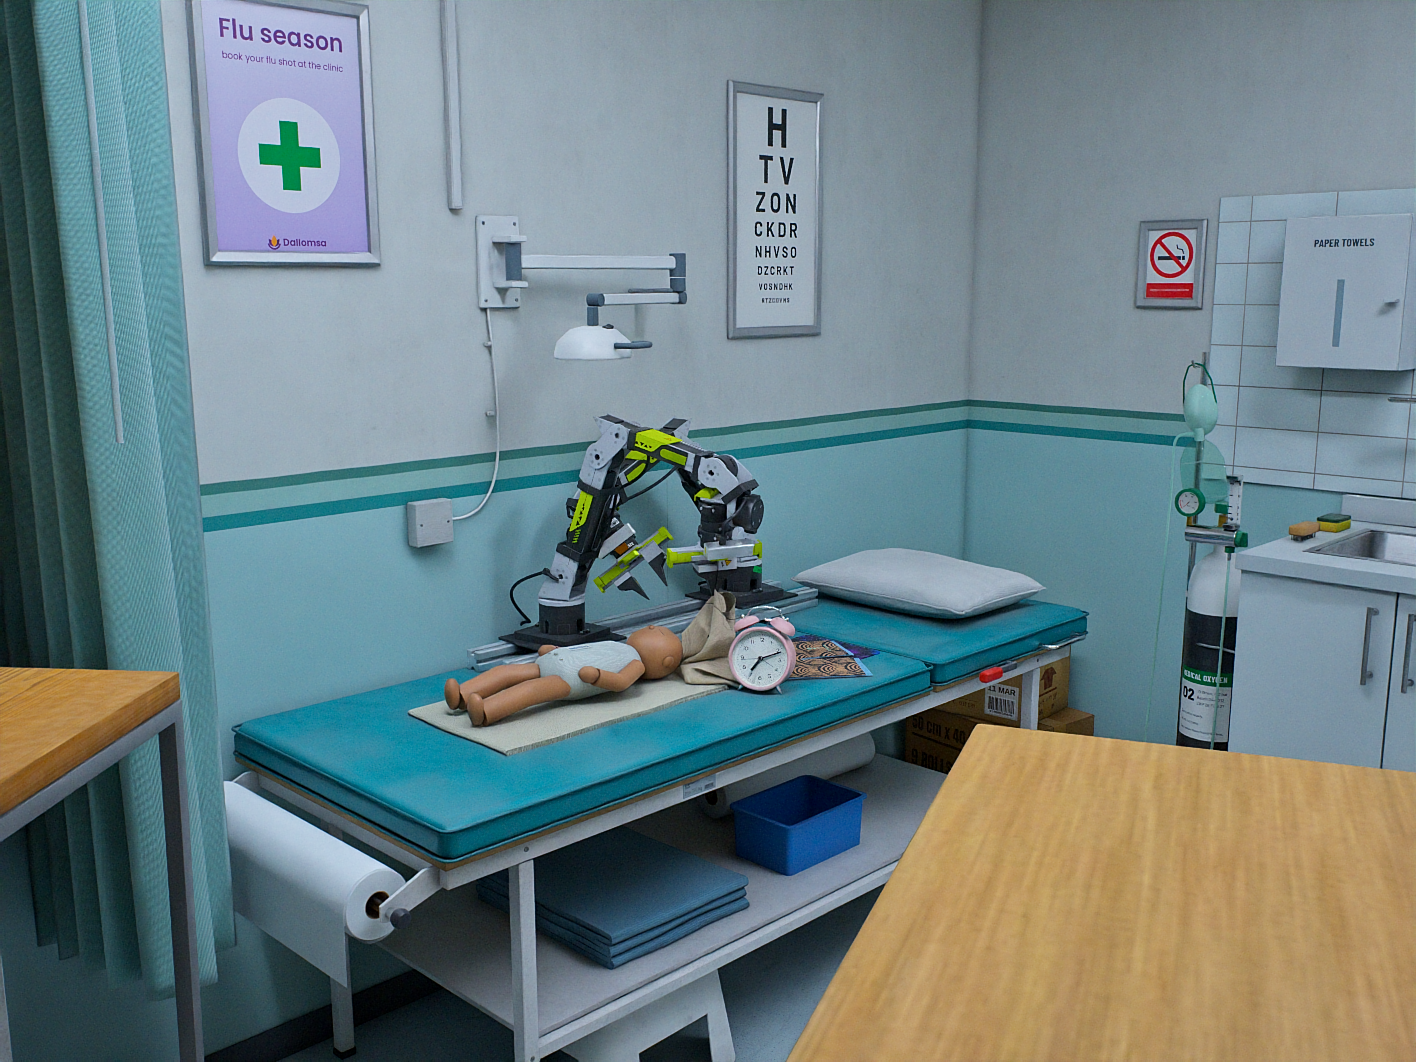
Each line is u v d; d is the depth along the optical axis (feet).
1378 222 9.695
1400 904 4.096
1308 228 10.042
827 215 11.092
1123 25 11.299
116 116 5.774
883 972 3.704
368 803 6.755
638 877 8.438
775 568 11.210
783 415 11.032
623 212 9.540
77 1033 7.515
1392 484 10.265
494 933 8.188
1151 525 11.732
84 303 5.786
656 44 9.552
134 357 5.959
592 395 9.560
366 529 8.399
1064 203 11.903
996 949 3.829
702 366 10.298
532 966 6.910
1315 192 10.396
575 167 9.186
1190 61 10.942
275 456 7.904
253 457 7.807
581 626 8.982
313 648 8.246
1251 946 3.841
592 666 7.892
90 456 5.898
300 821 6.969
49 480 6.258
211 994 8.066
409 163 8.277
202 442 7.579
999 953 3.806
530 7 8.755
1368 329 9.841
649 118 9.596
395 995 9.006
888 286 11.788
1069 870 4.340
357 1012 8.807
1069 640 9.979
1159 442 11.575
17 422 6.353
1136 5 11.197
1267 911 4.053
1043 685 11.794
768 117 10.425
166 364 6.278
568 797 6.806
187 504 6.451
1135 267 11.516
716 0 9.903
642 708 7.905
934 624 9.943
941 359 12.490
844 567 10.561
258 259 7.624
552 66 8.940
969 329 12.746
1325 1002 3.542
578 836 7.019
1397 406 10.164
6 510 6.587
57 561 6.330
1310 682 9.006
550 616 8.879
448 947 8.017
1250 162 10.713
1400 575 8.493
